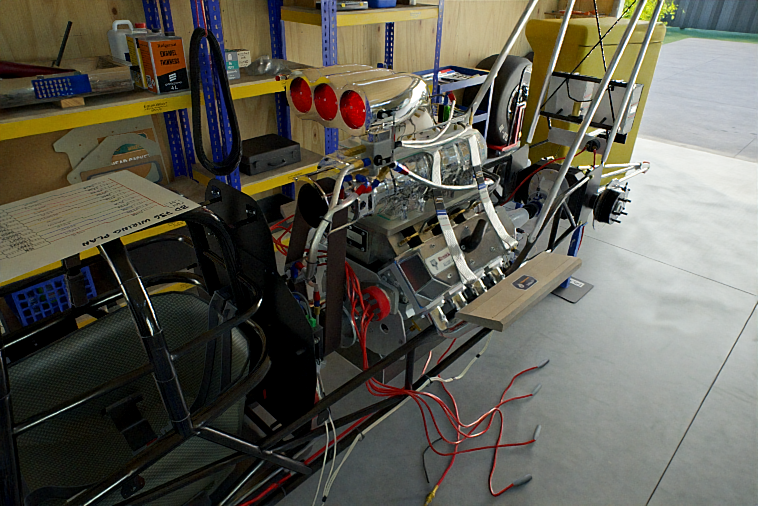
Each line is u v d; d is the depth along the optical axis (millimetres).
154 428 1591
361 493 1855
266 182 3033
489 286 1980
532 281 1728
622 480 1928
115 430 1581
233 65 2729
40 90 2088
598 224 2735
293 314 1334
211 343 1533
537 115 2888
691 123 6328
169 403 1066
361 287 1741
